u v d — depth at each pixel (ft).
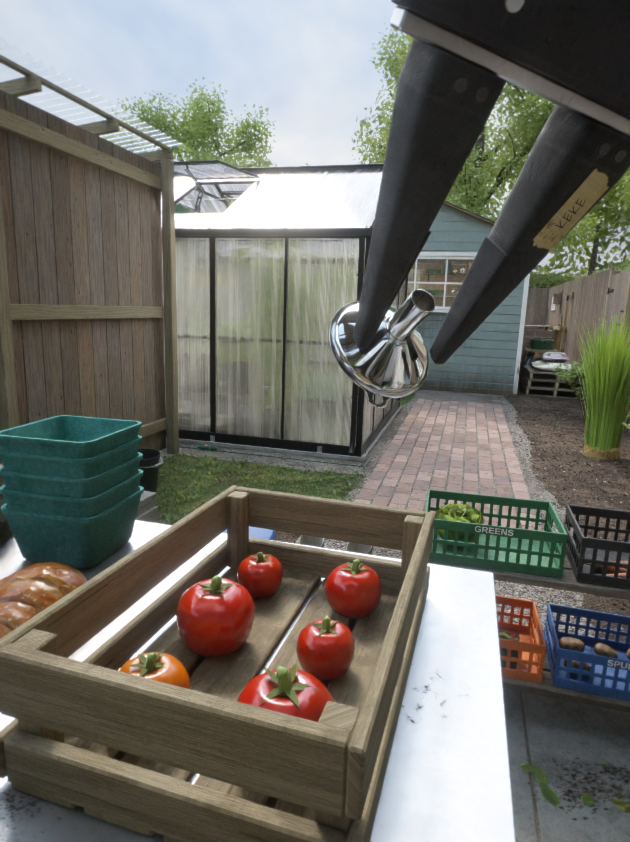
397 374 0.851
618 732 5.215
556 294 37.663
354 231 12.940
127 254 12.152
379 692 0.942
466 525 5.074
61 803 1.034
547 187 0.691
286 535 9.447
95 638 1.557
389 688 1.039
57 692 0.983
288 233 13.354
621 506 11.491
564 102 0.640
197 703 0.900
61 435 2.189
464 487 12.357
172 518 9.860
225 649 1.413
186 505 10.689
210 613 1.395
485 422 19.807
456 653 1.546
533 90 0.623
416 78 0.591
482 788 1.110
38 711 1.006
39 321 9.840
